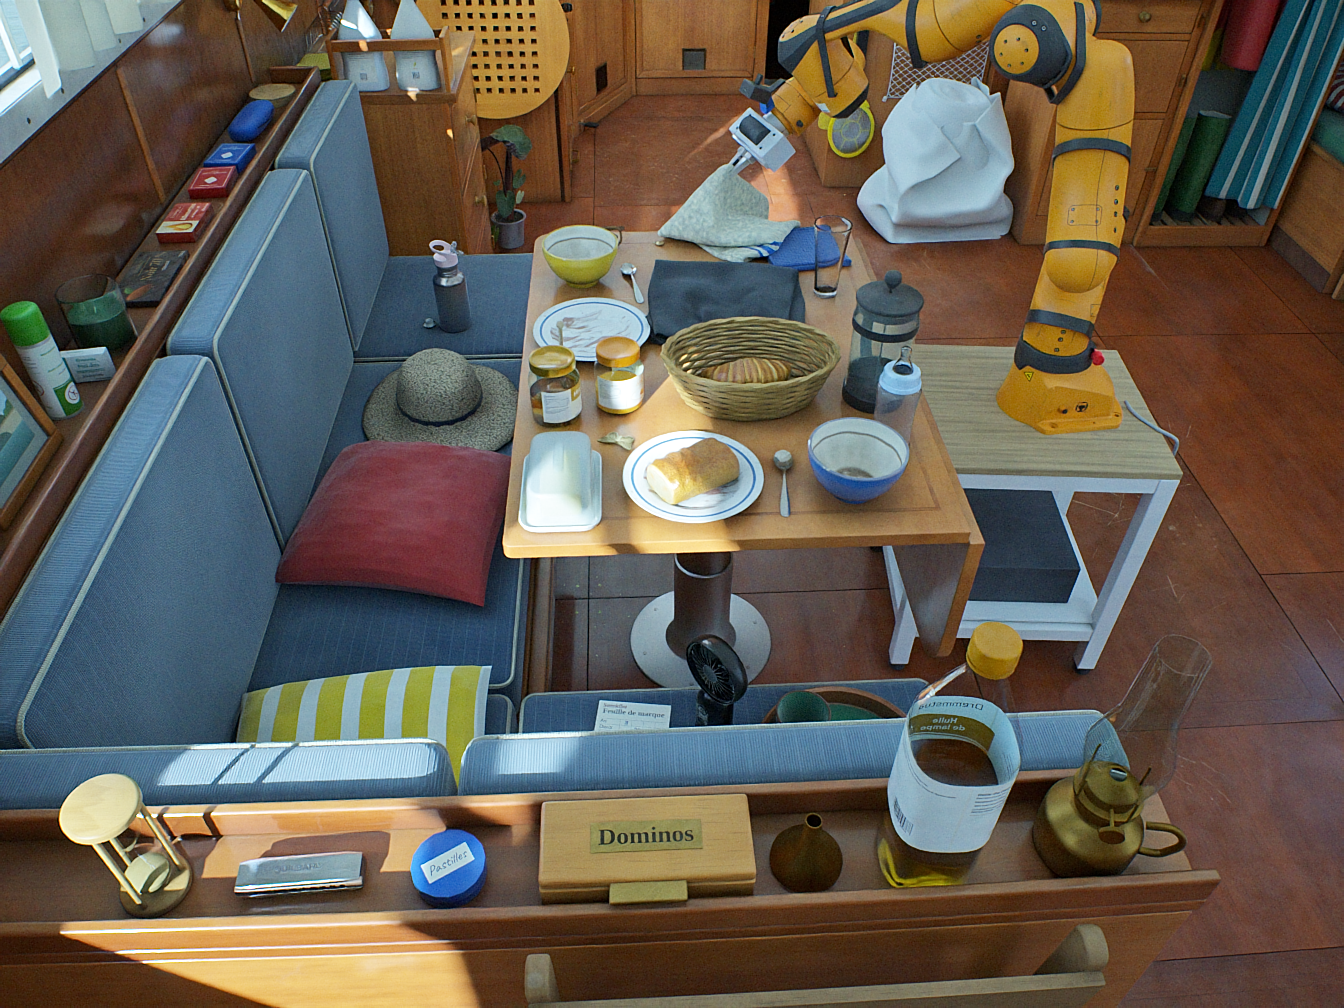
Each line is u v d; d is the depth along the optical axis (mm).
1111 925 816
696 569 1908
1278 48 3057
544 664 1665
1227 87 3535
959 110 3229
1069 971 731
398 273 2393
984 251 3424
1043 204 3360
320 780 863
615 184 3796
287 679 1489
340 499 1624
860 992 702
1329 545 2350
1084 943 706
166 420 1249
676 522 1334
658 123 4256
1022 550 1972
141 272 1524
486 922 750
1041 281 1687
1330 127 3178
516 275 2390
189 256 1584
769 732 906
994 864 821
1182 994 1573
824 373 1455
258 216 1666
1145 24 2973
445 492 1644
